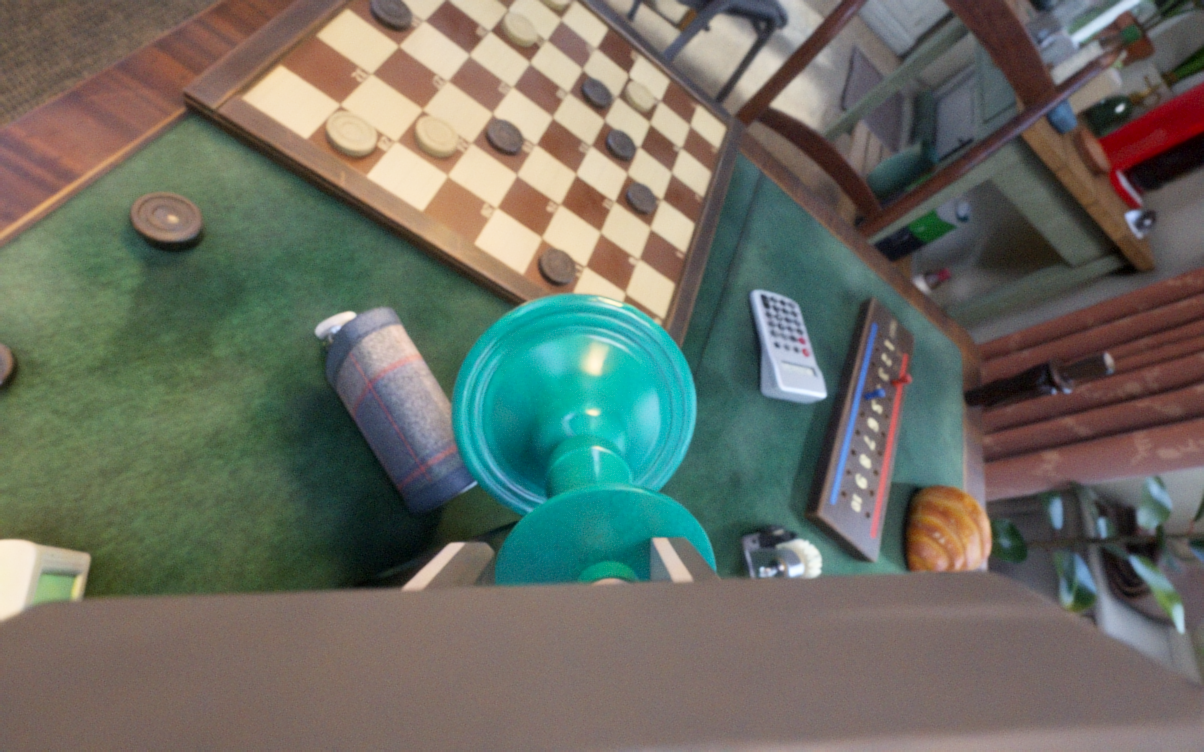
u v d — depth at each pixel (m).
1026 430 1.175
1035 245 1.599
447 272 0.379
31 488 0.240
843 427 0.524
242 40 0.358
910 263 1.876
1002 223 1.757
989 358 1.388
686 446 0.234
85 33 0.968
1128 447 1.014
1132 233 1.241
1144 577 1.089
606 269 0.442
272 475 0.287
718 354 0.492
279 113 0.343
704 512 0.426
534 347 0.213
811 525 0.483
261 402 0.296
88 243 0.279
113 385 0.266
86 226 0.281
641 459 0.230
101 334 0.270
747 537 0.432
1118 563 1.344
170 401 0.275
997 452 1.254
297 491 0.291
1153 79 1.365
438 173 0.389
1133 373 1.049
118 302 0.278
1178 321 1.064
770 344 0.507
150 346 0.279
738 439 0.471
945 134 2.877
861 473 0.515
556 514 0.111
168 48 0.332
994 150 0.935
